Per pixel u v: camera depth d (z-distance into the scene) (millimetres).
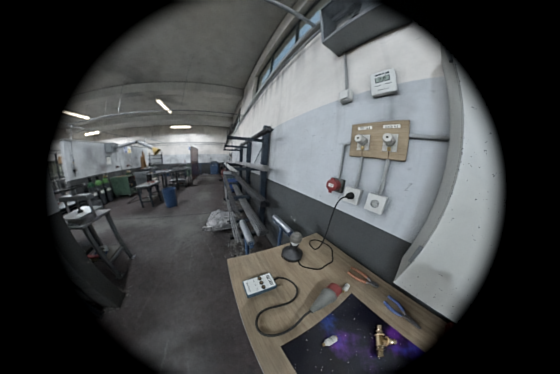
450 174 118
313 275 398
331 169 619
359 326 163
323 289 298
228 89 2725
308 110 708
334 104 514
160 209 1995
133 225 1240
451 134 111
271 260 481
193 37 730
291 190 1011
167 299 512
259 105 1626
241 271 401
